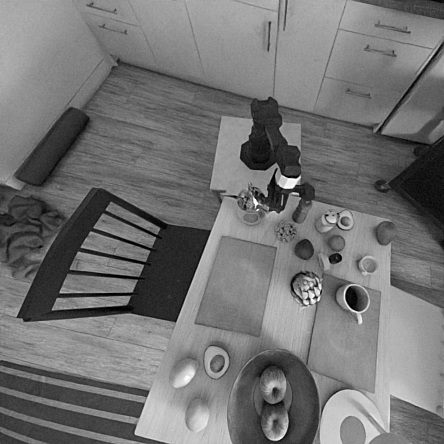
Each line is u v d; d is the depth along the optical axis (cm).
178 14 154.2
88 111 187.8
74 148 174.6
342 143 197.8
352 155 193.8
